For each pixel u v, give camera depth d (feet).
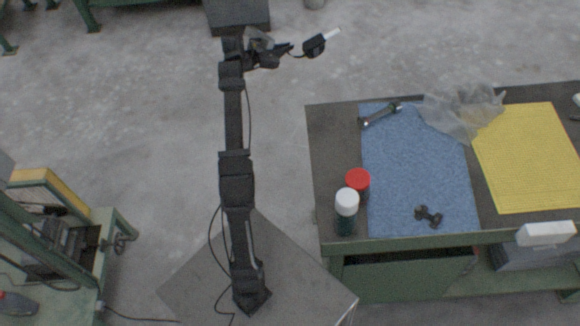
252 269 3.488
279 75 9.304
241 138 3.290
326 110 5.033
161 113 8.937
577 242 5.637
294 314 3.852
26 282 6.022
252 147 8.274
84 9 10.081
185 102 9.061
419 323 6.269
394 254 5.406
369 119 4.758
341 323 4.654
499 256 5.819
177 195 7.793
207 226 7.399
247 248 3.386
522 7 9.960
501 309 6.295
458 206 4.209
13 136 8.880
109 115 9.012
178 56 9.882
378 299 5.743
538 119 4.727
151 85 9.419
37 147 8.667
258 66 3.728
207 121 8.723
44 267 5.755
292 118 8.605
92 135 8.738
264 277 3.697
